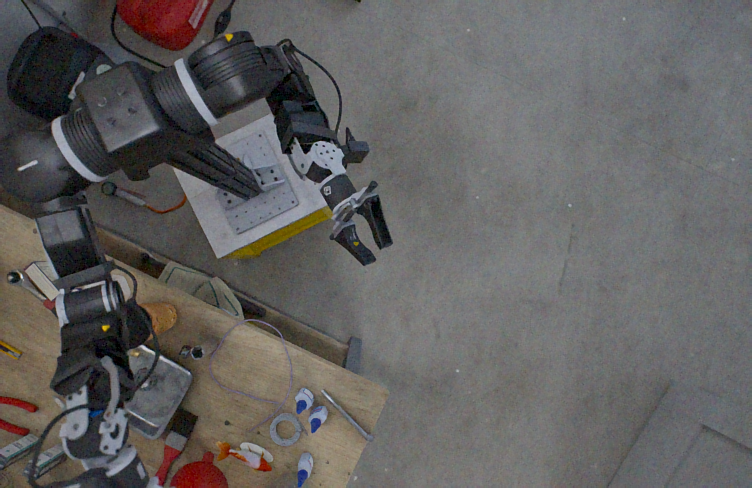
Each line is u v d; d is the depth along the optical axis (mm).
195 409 1022
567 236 1895
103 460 638
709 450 1558
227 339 1027
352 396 1023
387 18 1925
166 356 1026
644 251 1893
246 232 1423
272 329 1638
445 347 1881
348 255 1893
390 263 1892
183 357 999
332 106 1913
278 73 835
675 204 1900
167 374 1021
